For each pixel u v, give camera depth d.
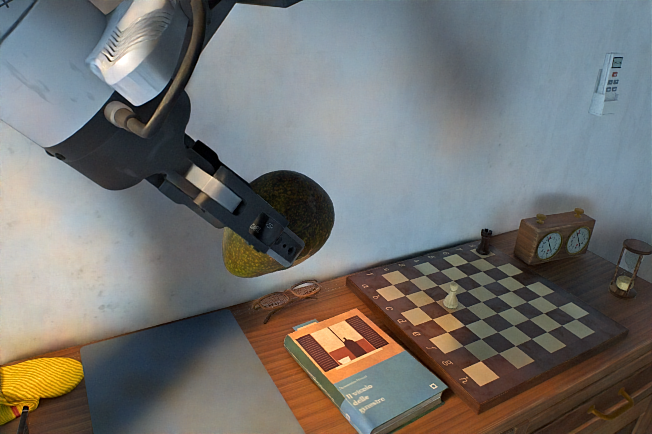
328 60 0.796
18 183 0.644
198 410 0.666
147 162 0.263
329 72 0.805
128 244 0.754
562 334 0.821
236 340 0.799
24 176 0.644
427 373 0.713
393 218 1.008
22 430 0.460
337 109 0.841
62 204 0.683
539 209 1.249
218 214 0.265
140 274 0.784
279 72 0.763
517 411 0.695
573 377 0.761
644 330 0.875
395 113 0.904
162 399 0.679
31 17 0.208
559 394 0.737
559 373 0.765
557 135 1.165
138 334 0.799
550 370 0.744
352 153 0.893
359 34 0.804
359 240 0.986
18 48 0.208
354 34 0.799
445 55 0.907
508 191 1.157
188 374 0.725
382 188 0.961
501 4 0.923
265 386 0.712
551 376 0.755
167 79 0.211
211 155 0.302
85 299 0.755
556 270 1.054
